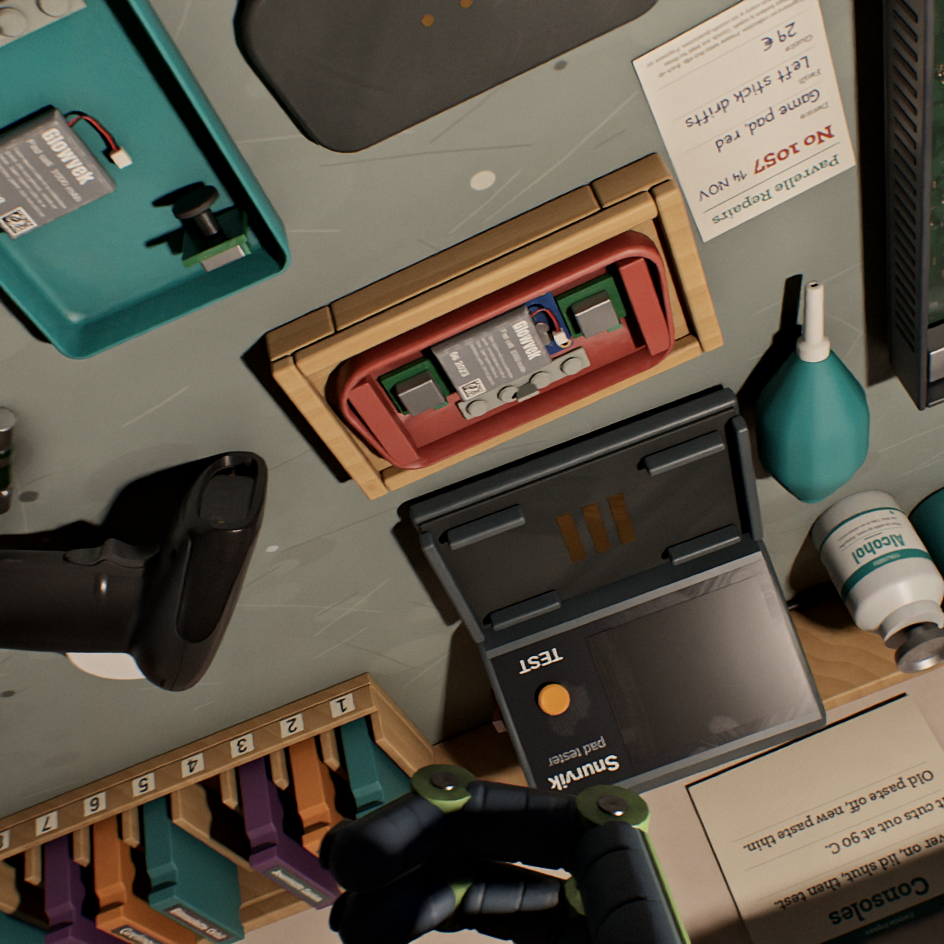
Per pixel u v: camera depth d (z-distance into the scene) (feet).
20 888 2.431
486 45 1.338
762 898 2.297
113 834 2.319
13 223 1.344
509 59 1.358
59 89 1.278
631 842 0.789
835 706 2.404
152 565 1.683
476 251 1.552
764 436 1.894
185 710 2.254
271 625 2.117
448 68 1.347
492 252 1.541
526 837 0.819
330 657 2.240
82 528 1.809
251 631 2.116
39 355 1.545
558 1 1.319
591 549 2.077
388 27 1.293
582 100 1.458
